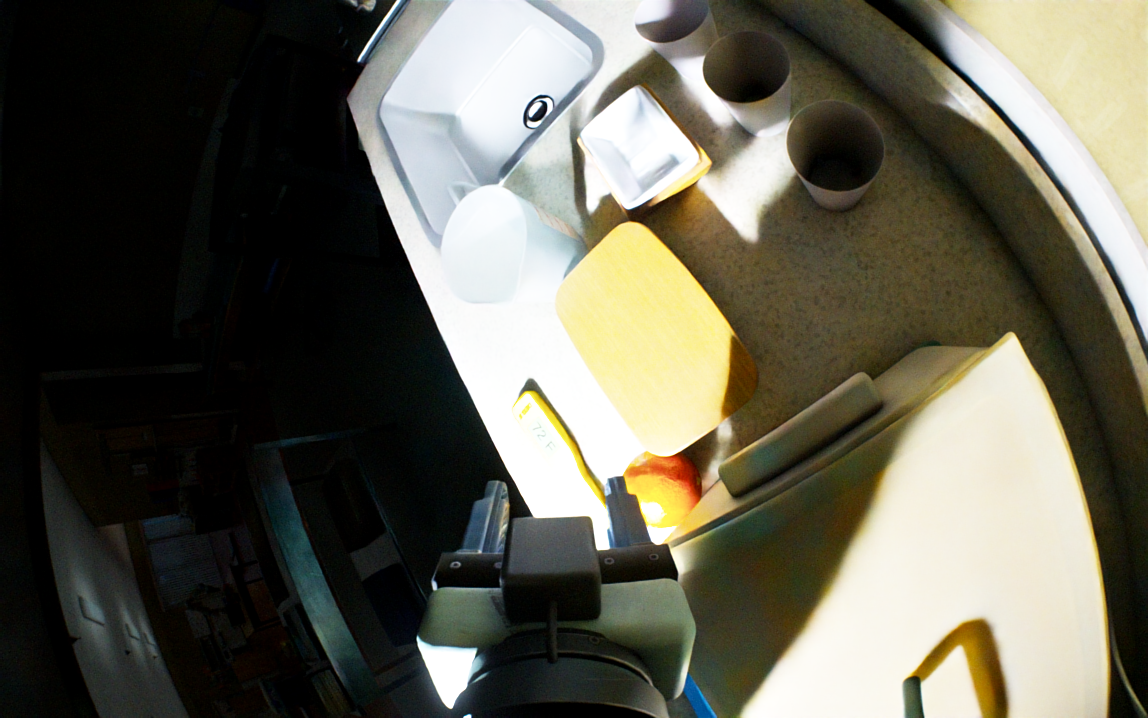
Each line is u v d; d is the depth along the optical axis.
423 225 0.628
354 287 2.476
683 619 0.121
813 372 0.340
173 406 3.815
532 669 0.096
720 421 0.330
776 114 0.296
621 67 0.426
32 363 1.617
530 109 0.728
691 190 0.394
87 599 2.449
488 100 0.791
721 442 0.391
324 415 2.829
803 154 0.294
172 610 7.446
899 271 0.291
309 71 2.033
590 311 0.393
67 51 0.684
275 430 3.633
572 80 0.673
